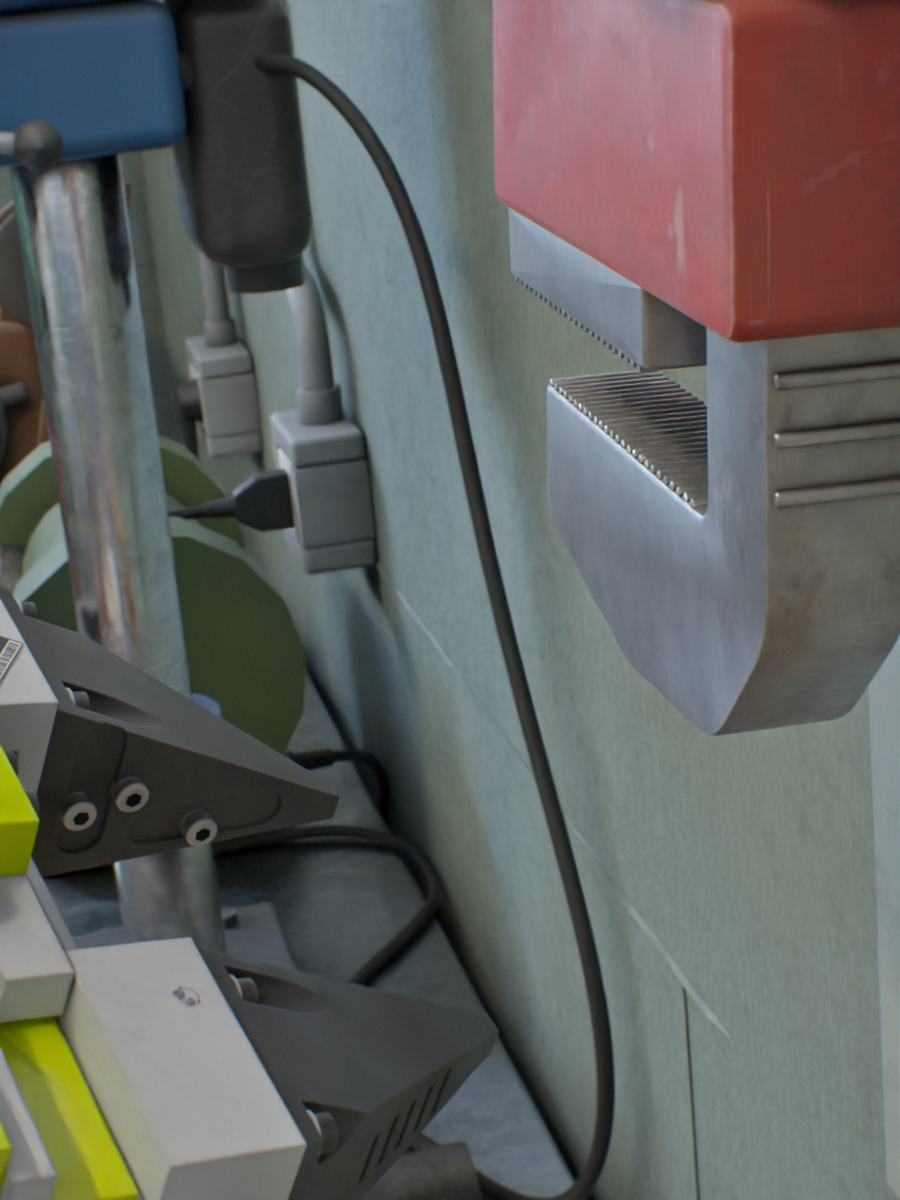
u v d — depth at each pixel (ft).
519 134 1.254
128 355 3.148
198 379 5.848
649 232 1.031
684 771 2.397
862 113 0.916
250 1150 0.945
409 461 3.756
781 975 2.171
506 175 1.297
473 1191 2.963
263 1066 1.002
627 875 2.714
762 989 2.240
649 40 0.996
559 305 1.248
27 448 7.540
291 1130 0.963
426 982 3.705
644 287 1.054
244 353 5.766
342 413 4.270
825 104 0.912
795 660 1.049
